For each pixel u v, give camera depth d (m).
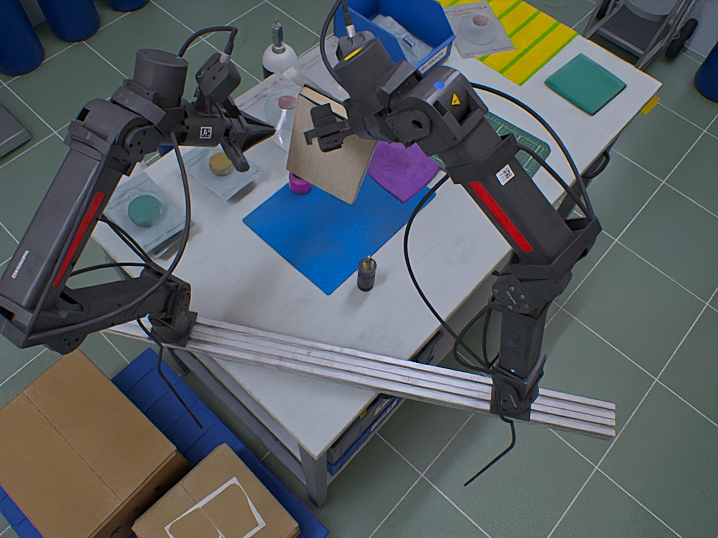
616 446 1.941
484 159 0.627
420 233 1.247
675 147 2.592
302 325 1.134
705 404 2.023
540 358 0.924
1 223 2.257
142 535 1.490
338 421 1.048
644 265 2.287
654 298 2.218
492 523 1.810
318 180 1.002
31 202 2.308
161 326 1.019
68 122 2.514
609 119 1.431
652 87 1.493
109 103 0.699
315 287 1.175
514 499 1.847
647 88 1.490
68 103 2.567
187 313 1.026
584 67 1.497
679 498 1.867
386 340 1.127
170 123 0.728
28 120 2.511
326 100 0.856
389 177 1.306
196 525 1.508
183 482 1.559
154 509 1.522
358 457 1.890
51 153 2.430
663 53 2.892
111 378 1.980
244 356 1.067
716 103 2.739
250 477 1.572
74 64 2.683
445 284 1.191
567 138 1.395
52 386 1.566
